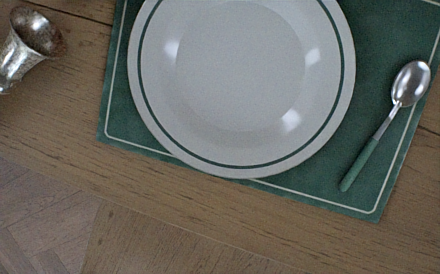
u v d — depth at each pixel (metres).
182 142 0.381
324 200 0.389
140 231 0.798
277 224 0.412
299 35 0.343
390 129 0.358
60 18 0.392
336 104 0.344
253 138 0.374
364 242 0.399
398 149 0.362
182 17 0.354
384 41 0.337
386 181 0.372
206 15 0.354
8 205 1.426
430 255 0.391
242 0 0.344
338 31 0.326
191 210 0.426
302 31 0.339
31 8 0.375
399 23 0.331
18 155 0.448
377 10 0.331
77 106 0.416
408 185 0.375
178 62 0.371
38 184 1.370
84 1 0.382
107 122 0.408
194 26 0.359
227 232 0.425
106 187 0.437
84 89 0.409
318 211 0.399
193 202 0.422
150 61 0.366
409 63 0.331
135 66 0.367
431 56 0.333
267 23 0.346
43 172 0.448
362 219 0.388
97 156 0.428
